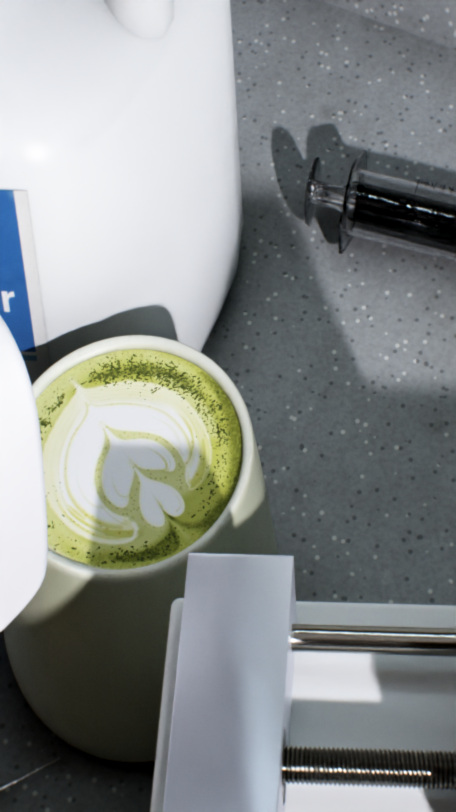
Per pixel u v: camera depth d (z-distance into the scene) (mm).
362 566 729
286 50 887
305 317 798
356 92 869
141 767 688
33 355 714
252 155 852
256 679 566
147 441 674
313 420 768
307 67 880
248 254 820
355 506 744
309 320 797
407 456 755
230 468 665
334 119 860
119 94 686
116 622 648
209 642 574
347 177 840
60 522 657
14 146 670
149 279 728
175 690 566
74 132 676
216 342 794
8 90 672
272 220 829
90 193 685
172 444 672
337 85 872
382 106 863
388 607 605
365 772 558
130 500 660
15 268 693
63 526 656
